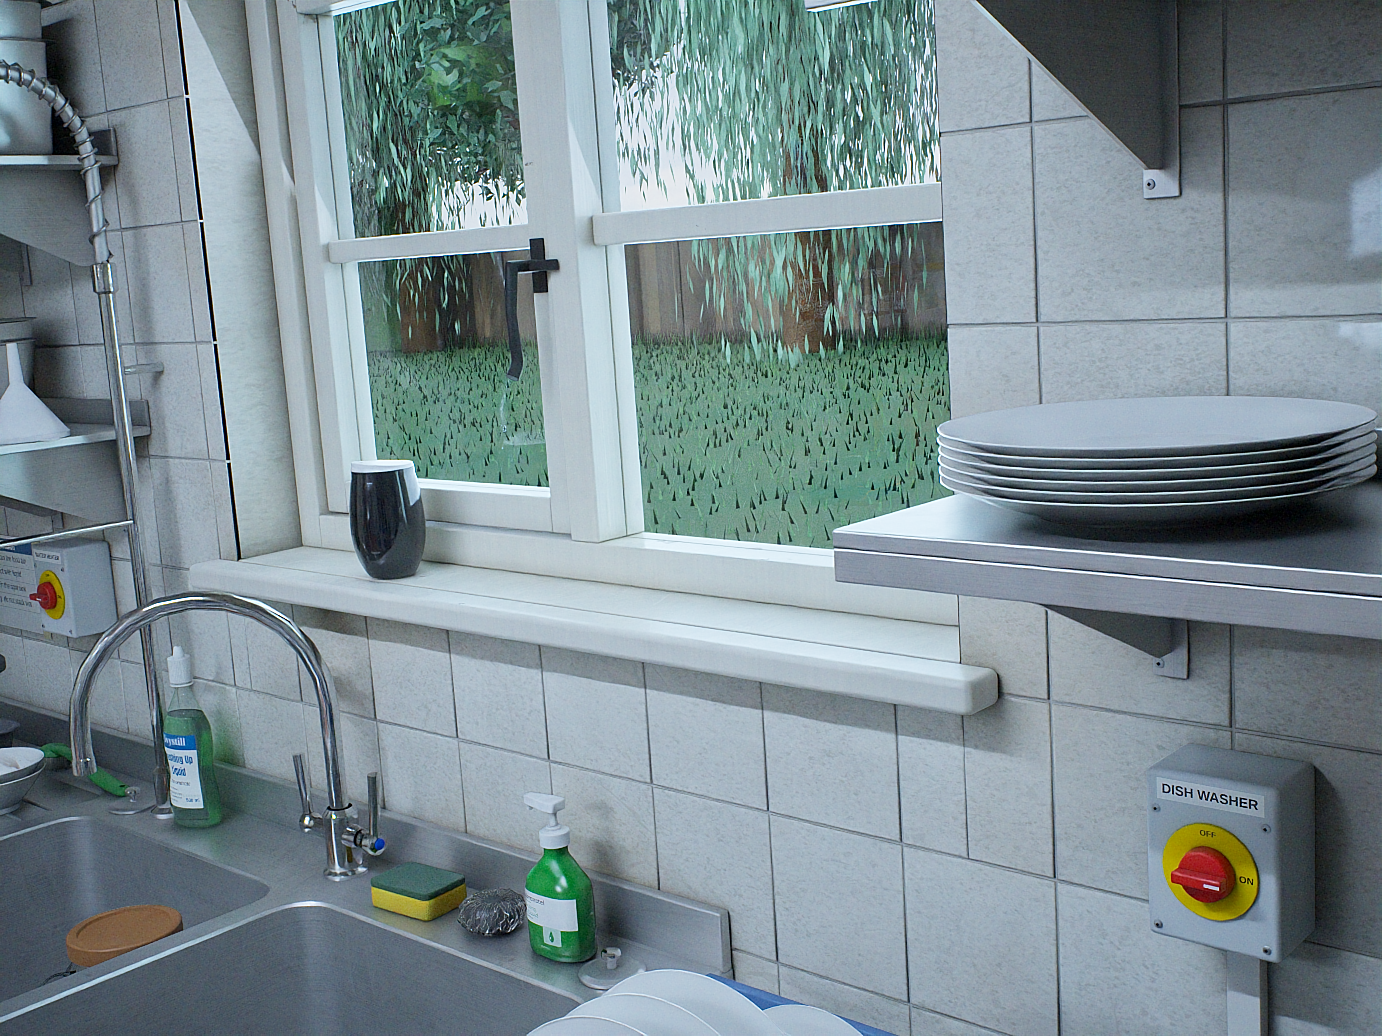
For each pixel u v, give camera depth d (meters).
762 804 1.528
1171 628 1.210
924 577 0.993
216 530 2.102
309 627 1.993
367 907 1.802
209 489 2.096
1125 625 1.154
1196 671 1.207
